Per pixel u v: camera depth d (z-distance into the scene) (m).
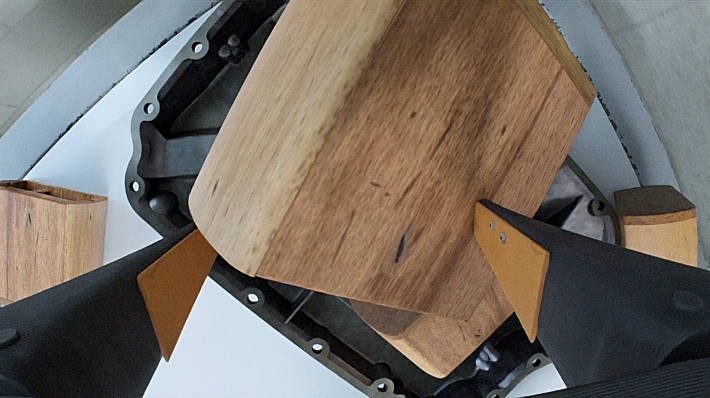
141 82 0.299
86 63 0.291
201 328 0.324
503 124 0.109
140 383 0.067
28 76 0.699
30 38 0.611
